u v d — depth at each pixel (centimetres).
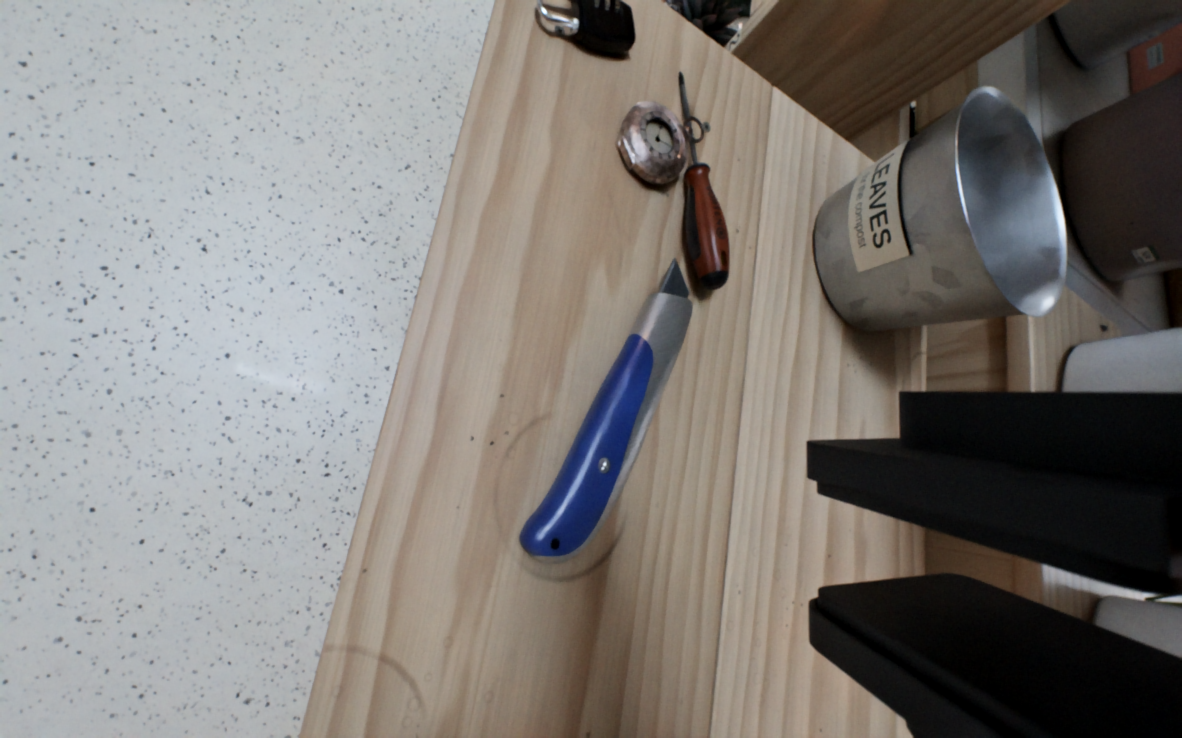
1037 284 31.4
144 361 73.9
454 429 22.5
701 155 32.2
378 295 90.6
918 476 5.1
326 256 87.4
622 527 25.9
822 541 32.8
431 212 97.2
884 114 49.0
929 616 6.1
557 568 24.0
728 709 27.6
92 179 73.8
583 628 24.2
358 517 20.3
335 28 93.2
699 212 28.8
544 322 25.4
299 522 80.3
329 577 81.3
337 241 88.5
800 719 29.9
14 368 67.4
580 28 27.5
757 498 30.6
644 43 31.1
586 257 27.1
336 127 91.0
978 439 5.2
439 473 22.0
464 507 22.3
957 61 42.4
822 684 31.1
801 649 30.7
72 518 68.1
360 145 92.5
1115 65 74.0
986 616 6.1
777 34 43.5
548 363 25.2
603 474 23.2
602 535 25.3
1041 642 5.5
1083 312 43.4
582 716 23.6
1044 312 28.9
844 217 33.6
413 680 20.4
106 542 69.4
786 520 31.5
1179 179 48.8
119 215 74.7
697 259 28.7
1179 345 33.7
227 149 82.4
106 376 71.7
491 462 23.1
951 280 28.3
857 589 6.9
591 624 24.4
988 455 5.1
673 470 27.9
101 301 72.5
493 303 24.2
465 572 21.9
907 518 5.4
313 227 87.0
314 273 86.1
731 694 27.8
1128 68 77.0
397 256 93.1
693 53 33.1
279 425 80.8
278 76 87.5
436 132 99.8
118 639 68.7
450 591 21.6
